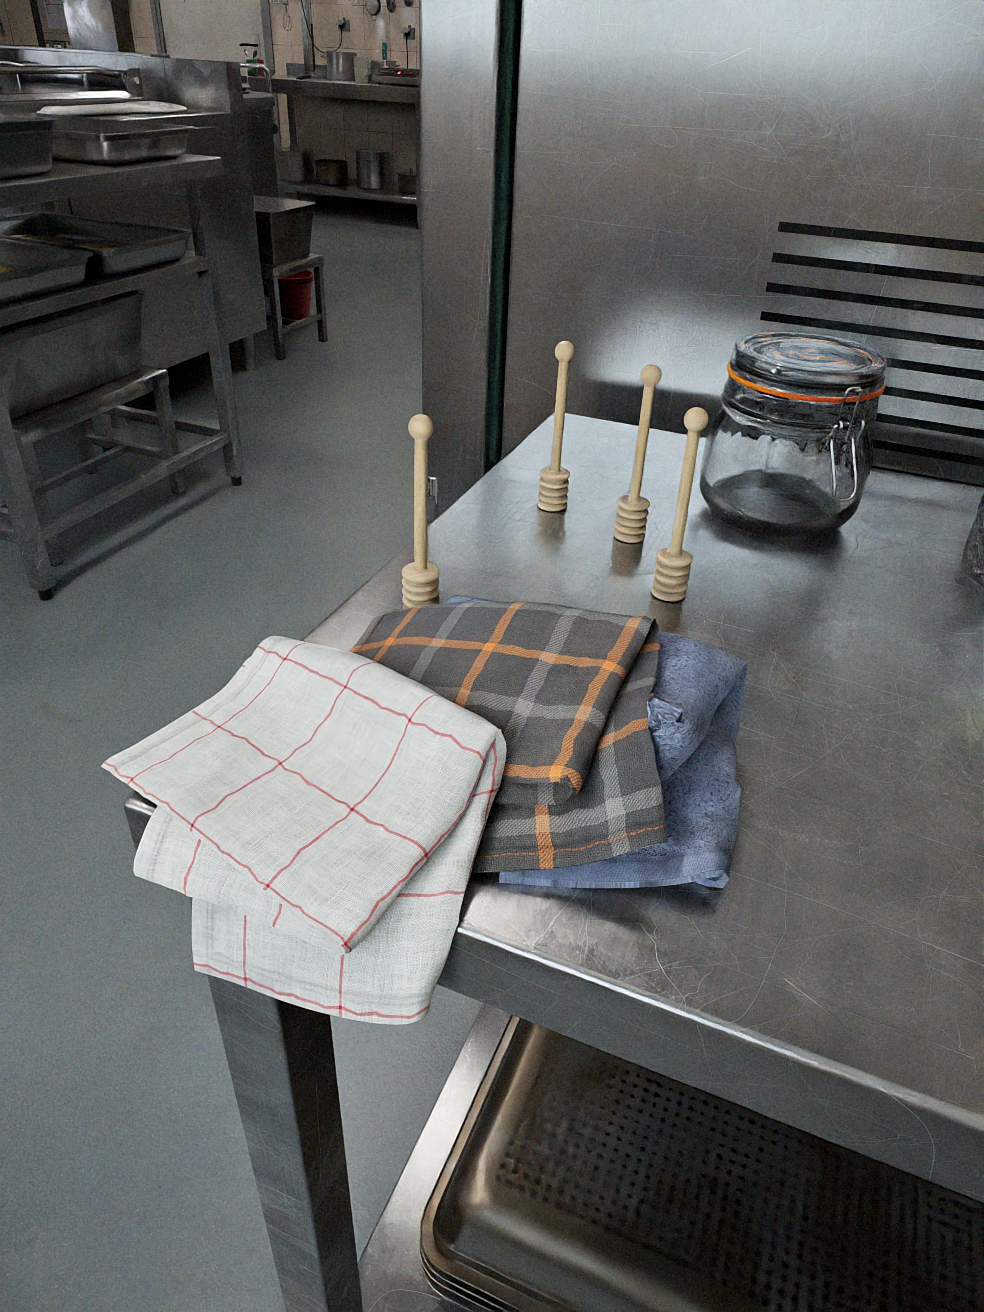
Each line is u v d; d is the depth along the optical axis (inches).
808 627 19.32
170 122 111.60
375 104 266.35
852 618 19.70
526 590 20.14
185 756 14.79
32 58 128.18
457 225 30.71
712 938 12.41
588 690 13.97
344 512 100.19
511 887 13.02
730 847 13.31
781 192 26.30
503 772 13.69
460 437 34.93
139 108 111.71
